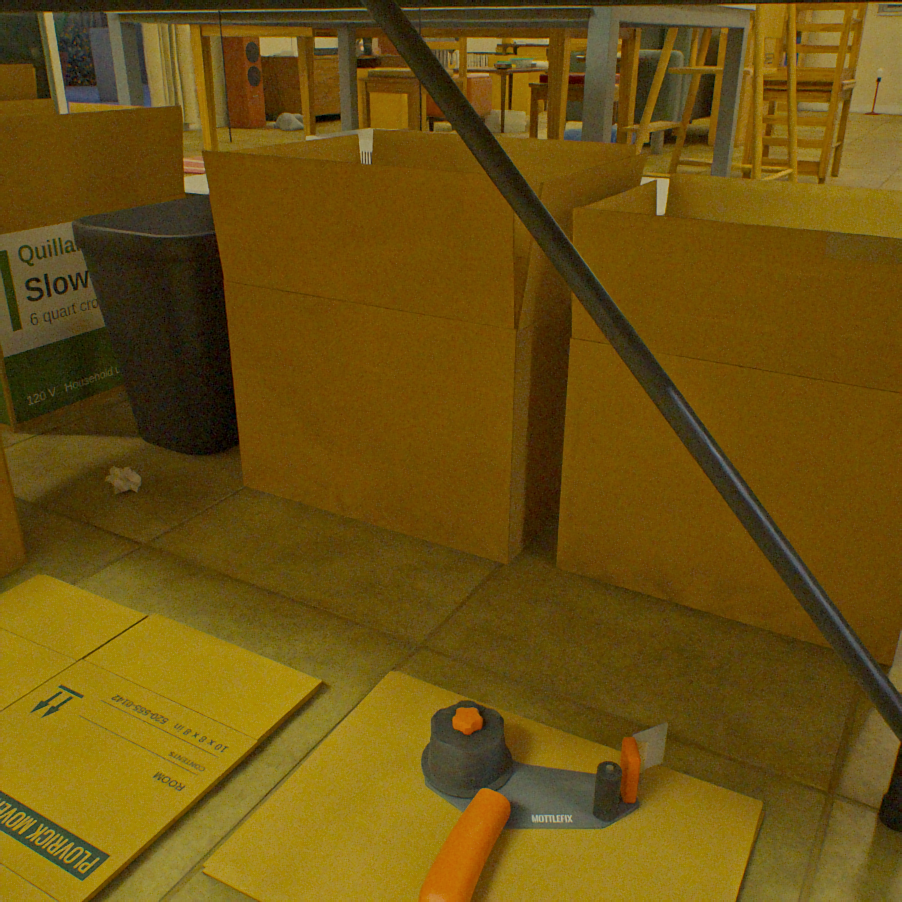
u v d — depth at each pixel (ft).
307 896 2.408
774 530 1.480
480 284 3.536
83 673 3.210
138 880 2.481
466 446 3.873
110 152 5.401
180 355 4.676
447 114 1.496
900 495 3.120
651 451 3.536
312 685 3.160
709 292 3.175
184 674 3.209
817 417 3.167
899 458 3.078
